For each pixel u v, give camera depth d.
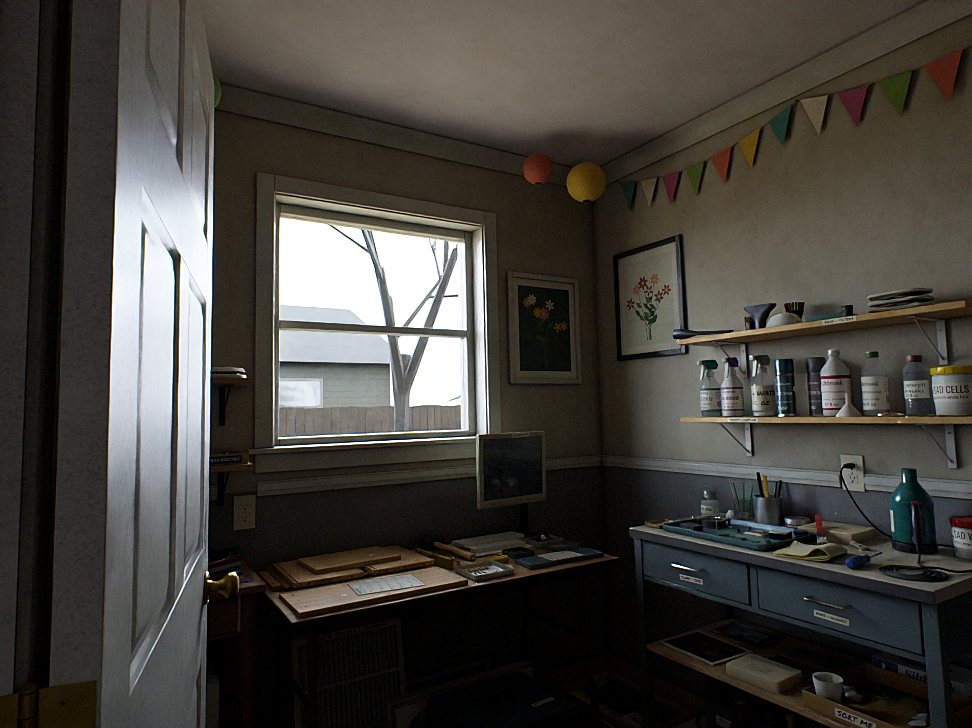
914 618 1.408
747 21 1.880
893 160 1.919
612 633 2.922
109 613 0.506
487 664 2.554
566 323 2.950
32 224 0.497
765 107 2.292
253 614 1.767
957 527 1.641
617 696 2.541
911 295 1.773
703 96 2.331
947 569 1.482
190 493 1.048
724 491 2.413
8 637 0.464
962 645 1.426
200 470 1.231
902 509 1.719
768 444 2.258
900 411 1.885
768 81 2.224
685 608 2.560
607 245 3.016
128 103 0.562
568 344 2.946
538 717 1.969
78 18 0.519
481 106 2.366
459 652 2.519
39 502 0.493
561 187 3.015
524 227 2.875
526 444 2.520
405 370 7.128
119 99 0.529
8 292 0.481
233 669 2.023
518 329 2.798
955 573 1.494
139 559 0.636
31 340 0.491
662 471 2.684
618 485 2.911
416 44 1.957
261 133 2.269
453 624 2.515
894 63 1.923
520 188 2.881
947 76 1.786
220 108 2.192
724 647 2.055
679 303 2.606
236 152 2.217
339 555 2.142
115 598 0.526
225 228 2.176
